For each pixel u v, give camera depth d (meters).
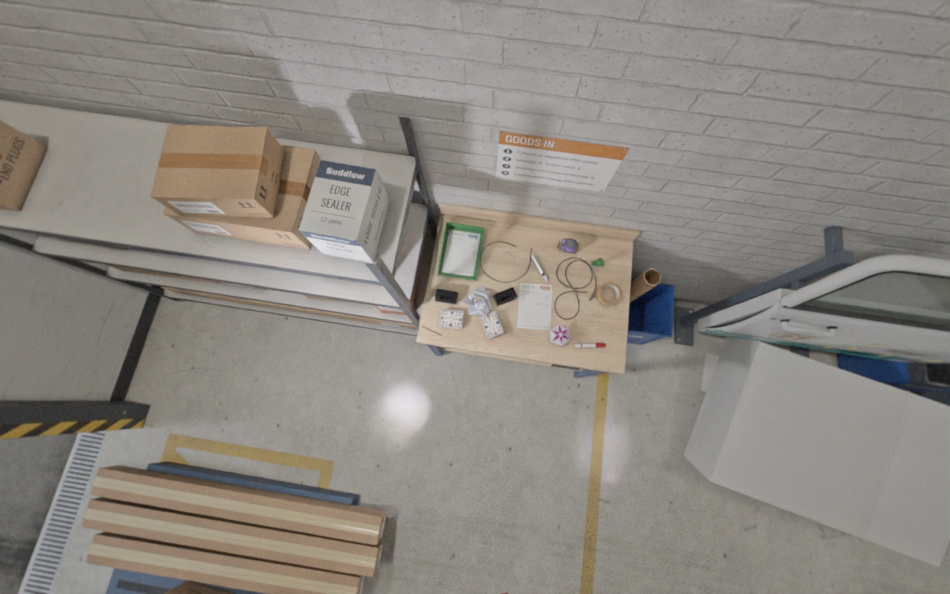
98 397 2.535
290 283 1.891
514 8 0.974
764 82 1.064
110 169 1.592
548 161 1.537
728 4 0.889
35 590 2.443
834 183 1.410
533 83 1.188
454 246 2.035
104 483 2.325
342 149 1.611
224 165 1.269
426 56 1.153
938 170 1.273
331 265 1.492
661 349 2.787
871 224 1.614
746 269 2.210
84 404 2.286
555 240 2.047
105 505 2.298
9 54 1.428
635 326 2.822
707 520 2.527
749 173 1.428
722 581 2.446
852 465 2.180
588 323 1.943
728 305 2.285
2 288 1.957
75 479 2.594
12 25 1.288
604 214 1.869
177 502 2.301
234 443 2.645
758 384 2.226
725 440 2.235
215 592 2.263
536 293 1.978
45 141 1.623
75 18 1.219
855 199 1.477
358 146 1.644
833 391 2.194
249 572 2.213
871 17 0.869
